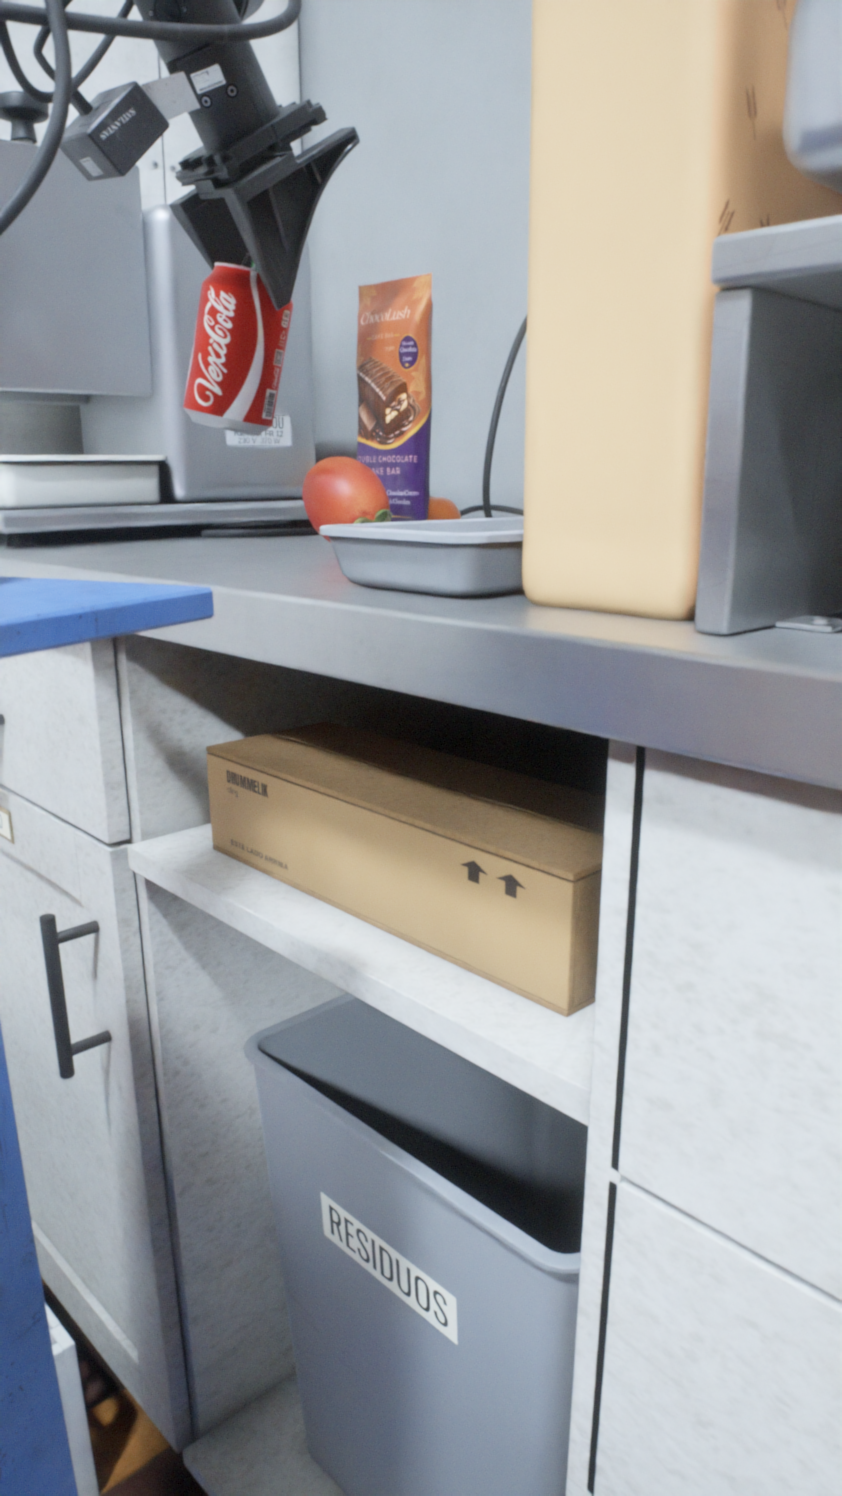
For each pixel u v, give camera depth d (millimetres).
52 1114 968
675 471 367
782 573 364
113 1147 840
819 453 366
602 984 400
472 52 1013
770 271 305
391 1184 653
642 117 349
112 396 993
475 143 1035
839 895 319
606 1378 444
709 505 341
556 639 358
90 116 602
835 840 316
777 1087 349
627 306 370
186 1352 870
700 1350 399
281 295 686
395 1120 891
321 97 1186
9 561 708
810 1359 360
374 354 754
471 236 1064
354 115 1153
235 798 674
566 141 373
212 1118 825
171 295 903
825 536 382
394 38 1085
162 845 718
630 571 392
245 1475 853
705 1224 390
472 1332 625
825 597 392
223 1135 837
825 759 292
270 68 1173
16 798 845
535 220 390
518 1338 590
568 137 372
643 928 380
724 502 336
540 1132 1042
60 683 730
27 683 777
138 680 700
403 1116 898
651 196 353
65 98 343
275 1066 734
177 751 734
